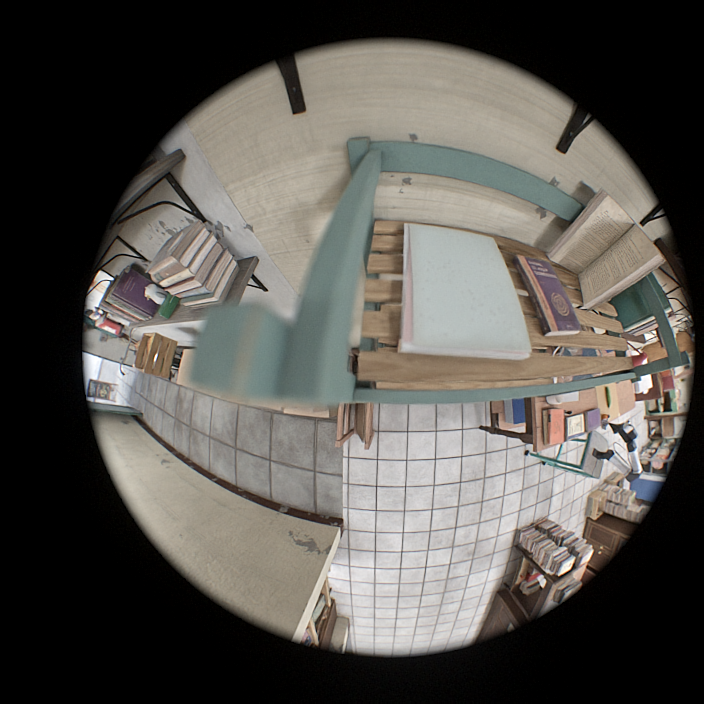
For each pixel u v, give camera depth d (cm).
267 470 127.7
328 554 68.6
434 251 26.5
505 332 21.6
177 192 13.4
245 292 59.7
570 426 66.4
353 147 16.6
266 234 35.1
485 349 20.8
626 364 21.5
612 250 17.2
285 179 22.4
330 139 16.5
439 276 24.6
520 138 12.1
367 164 13.8
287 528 85.3
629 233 11.4
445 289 23.7
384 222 32.1
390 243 29.5
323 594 47.8
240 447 132.9
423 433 146.0
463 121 12.6
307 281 7.4
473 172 19.3
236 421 142.3
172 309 35.0
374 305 26.5
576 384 20.6
